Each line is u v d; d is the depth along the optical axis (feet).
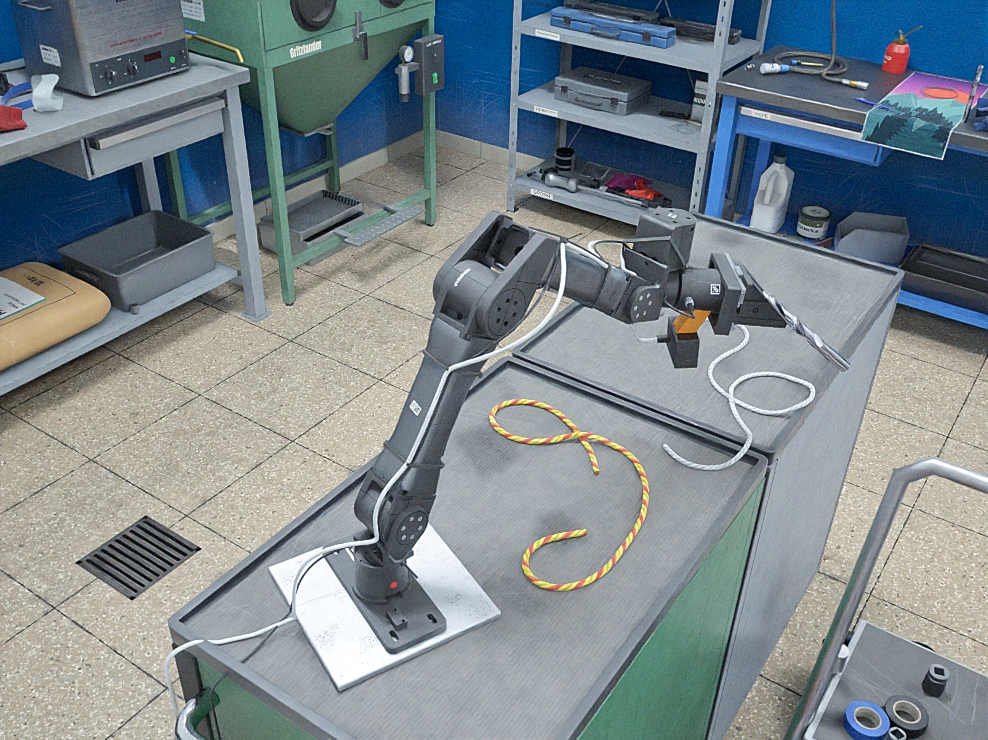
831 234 12.472
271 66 10.111
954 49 11.191
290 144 13.583
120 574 7.994
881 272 6.178
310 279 12.215
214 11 10.069
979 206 11.806
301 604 3.710
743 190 13.444
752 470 4.441
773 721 7.007
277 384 10.299
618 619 3.736
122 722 6.835
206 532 8.425
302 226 12.616
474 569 3.931
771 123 10.920
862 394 6.336
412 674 3.493
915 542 8.597
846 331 5.574
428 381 3.442
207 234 10.933
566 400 4.924
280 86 10.574
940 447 9.749
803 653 7.529
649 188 13.308
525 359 5.166
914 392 10.544
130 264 11.119
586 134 14.456
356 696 3.408
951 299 10.993
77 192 11.033
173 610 7.691
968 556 8.472
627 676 3.635
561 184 13.548
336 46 10.806
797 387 5.086
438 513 4.200
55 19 8.650
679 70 13.181
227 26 10.061
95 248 10.784
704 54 11.732
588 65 13.922
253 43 9.960
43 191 10.678
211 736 3.873
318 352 10.835
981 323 10.774
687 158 13.704
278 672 3.483
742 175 13.353
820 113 10.399
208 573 8.029
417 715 3.352
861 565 4.111
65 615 7.617
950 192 11.921
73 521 8.489
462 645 3.609
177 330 11.124
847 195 12.656
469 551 4.015
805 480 5.574
